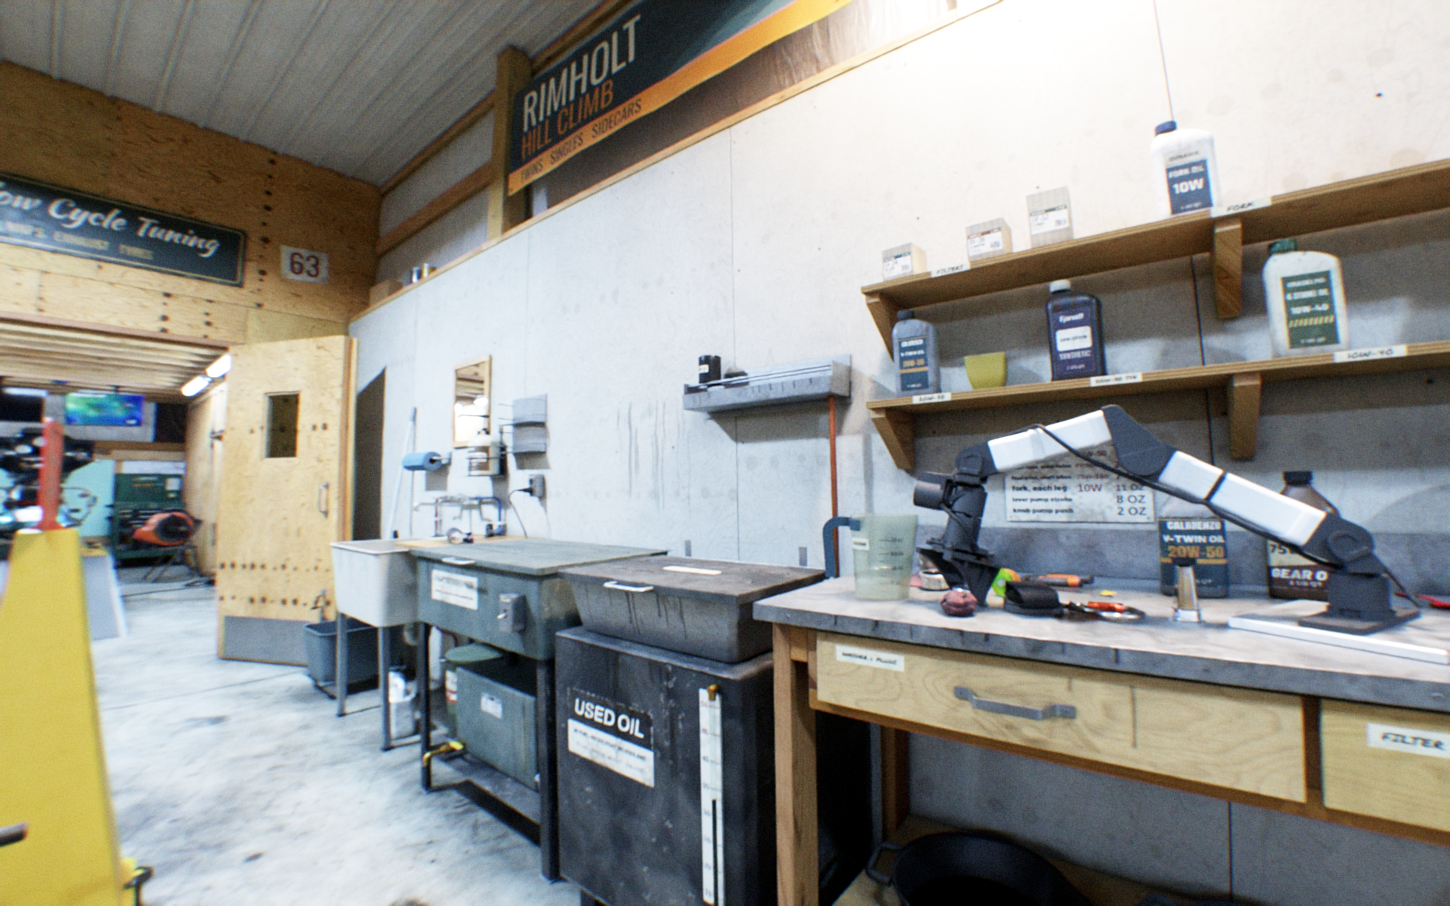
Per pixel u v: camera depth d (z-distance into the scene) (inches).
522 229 108.86
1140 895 43.25
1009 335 54.57
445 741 79.97
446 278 127.98
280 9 106.27
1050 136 52.92
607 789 52.06
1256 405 38.56
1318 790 23.95
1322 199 35.64
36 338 178.14
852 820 56.20
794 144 71.24
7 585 43.17
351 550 96.92
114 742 88.15
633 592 52.62
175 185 135.84
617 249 91.15
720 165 78.71
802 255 69.65
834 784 53.82
